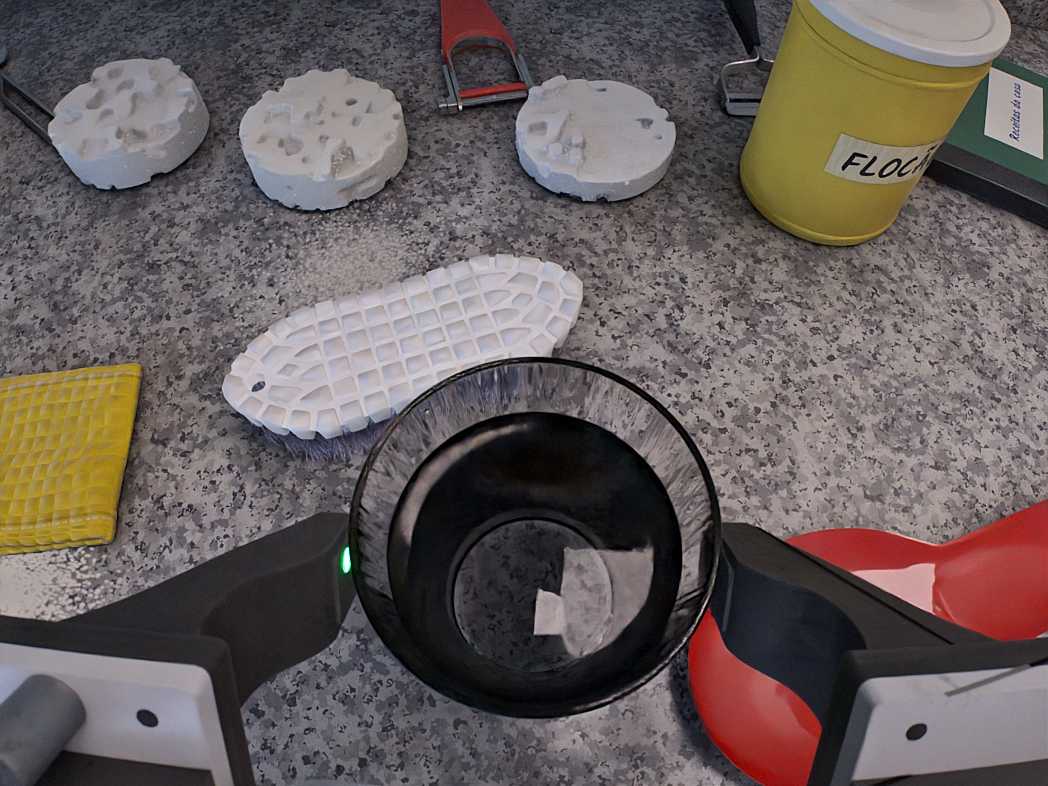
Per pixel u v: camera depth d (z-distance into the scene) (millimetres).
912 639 98
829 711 83
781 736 214
